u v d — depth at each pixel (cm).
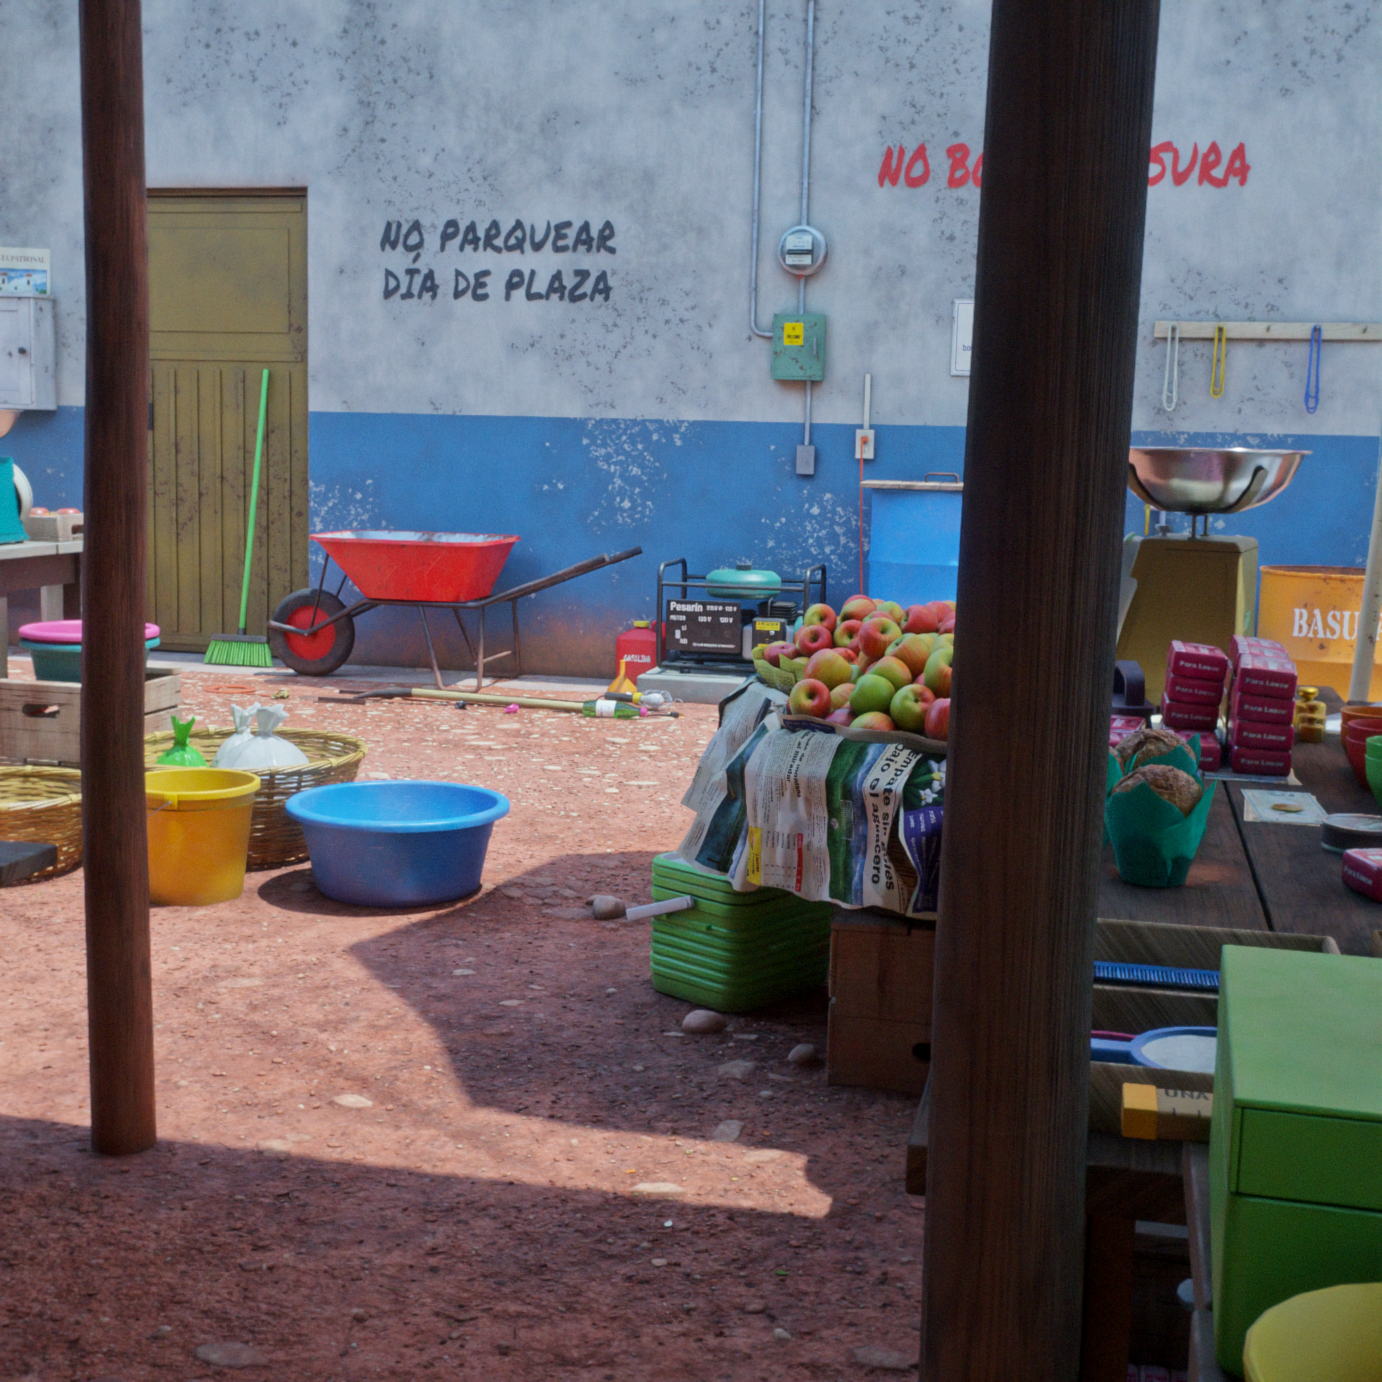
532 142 766.1
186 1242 237.8
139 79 249.1
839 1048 300.6
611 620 783.9
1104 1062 93.3
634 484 774.5
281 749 443.4
